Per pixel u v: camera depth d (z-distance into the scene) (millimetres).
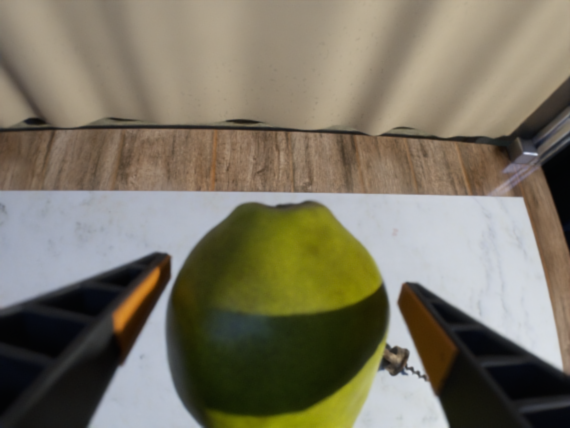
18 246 425
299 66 442
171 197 485
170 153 515
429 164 571
